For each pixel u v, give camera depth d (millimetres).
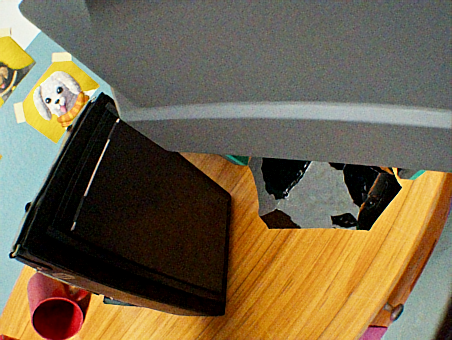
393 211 158
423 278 713
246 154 72
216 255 204
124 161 161
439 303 624
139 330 240
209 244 202
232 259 225
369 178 94
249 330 175
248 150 69
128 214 150
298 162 104
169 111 60
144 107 63
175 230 178
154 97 57
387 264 142
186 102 56
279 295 179
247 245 224
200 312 181
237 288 204
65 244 113
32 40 347
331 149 56
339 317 142
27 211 121
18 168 396
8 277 419
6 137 369
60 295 291
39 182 427
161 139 76
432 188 145
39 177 424
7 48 324
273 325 167
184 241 181
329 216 103
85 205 128
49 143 421
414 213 147
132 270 140
